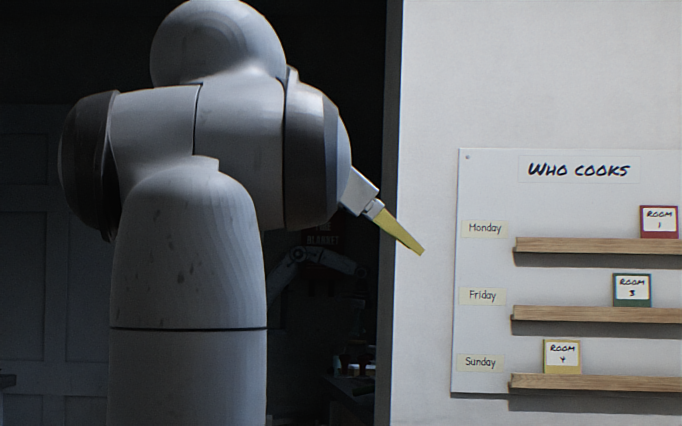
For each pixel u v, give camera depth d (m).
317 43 5.284
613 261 2.136
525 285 2.153
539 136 2.153
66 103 5.407
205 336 0.828
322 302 5.323
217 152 0.896
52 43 5.403
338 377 4.365
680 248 2.095
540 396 2.169
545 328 2.152
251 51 0.960
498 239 2.155
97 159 0.904
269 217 0.920
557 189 2.142
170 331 0.831
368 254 5.295
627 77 2.134
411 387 2.192
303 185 0.896
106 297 5.267
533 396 2.170
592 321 2.115
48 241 5.280
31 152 5.290
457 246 2.163
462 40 2.161
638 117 2.134
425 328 2.186
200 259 0.826
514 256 2.153
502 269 2.156
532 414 2.172
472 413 2.182
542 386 2.127
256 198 0.906
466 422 2.184
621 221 2.132
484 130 2.162
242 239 0.840
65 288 5.277
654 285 2.131
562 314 2.119
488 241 2.157
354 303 4.595
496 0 2.152
